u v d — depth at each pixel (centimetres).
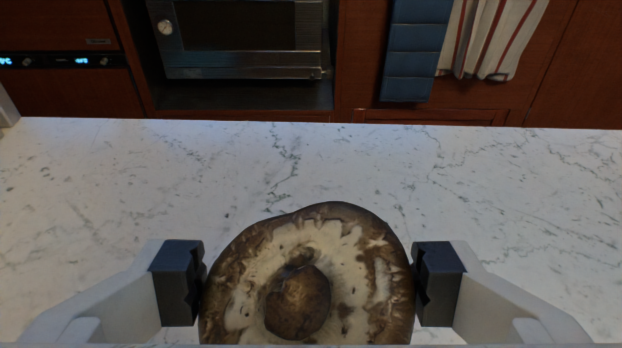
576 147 31.5
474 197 27.7
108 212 26.5
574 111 131.3
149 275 9.6
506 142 31.9
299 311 8.9
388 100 121.0
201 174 29.1
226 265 10.8
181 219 26.1
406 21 103.5
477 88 125.1
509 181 28.8
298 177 28.9
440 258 10.3
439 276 9.9
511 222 26.1
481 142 31.9
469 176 29.1
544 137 32.4
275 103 133.4
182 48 121.2
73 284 22.7
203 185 28.3
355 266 10.1
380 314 9.6
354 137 32.2
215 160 30.2
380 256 10.1
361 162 30.1
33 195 27.5
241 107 131.7
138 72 120.6
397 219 26.3
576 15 108.6
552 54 116.9
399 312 9.6
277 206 27.0
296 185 28.4
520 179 28.9
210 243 24.8
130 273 9.6
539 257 24.2
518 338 7.8
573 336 7.7
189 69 126.9
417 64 112.6
